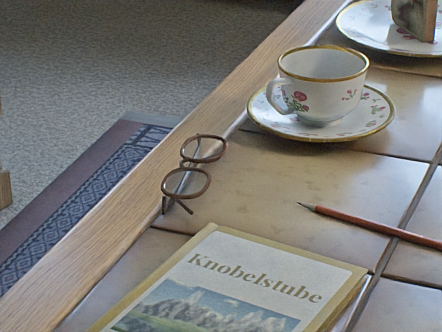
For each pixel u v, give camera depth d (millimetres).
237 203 958
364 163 1022
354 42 1244
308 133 1047
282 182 991
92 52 2735
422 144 1056
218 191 977
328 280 835
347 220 927
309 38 1299
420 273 860
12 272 1858
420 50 1243
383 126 1047
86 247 897
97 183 2129
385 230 909
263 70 1216
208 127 1091
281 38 1299
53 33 2850
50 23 2914
